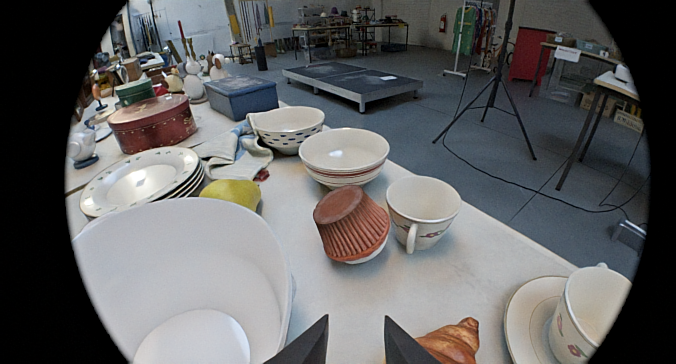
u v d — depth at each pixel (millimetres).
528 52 3801
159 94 905
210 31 6453
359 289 244
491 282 245
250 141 471
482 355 188
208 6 6125
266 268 191
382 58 6010
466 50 3930
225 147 442
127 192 335
